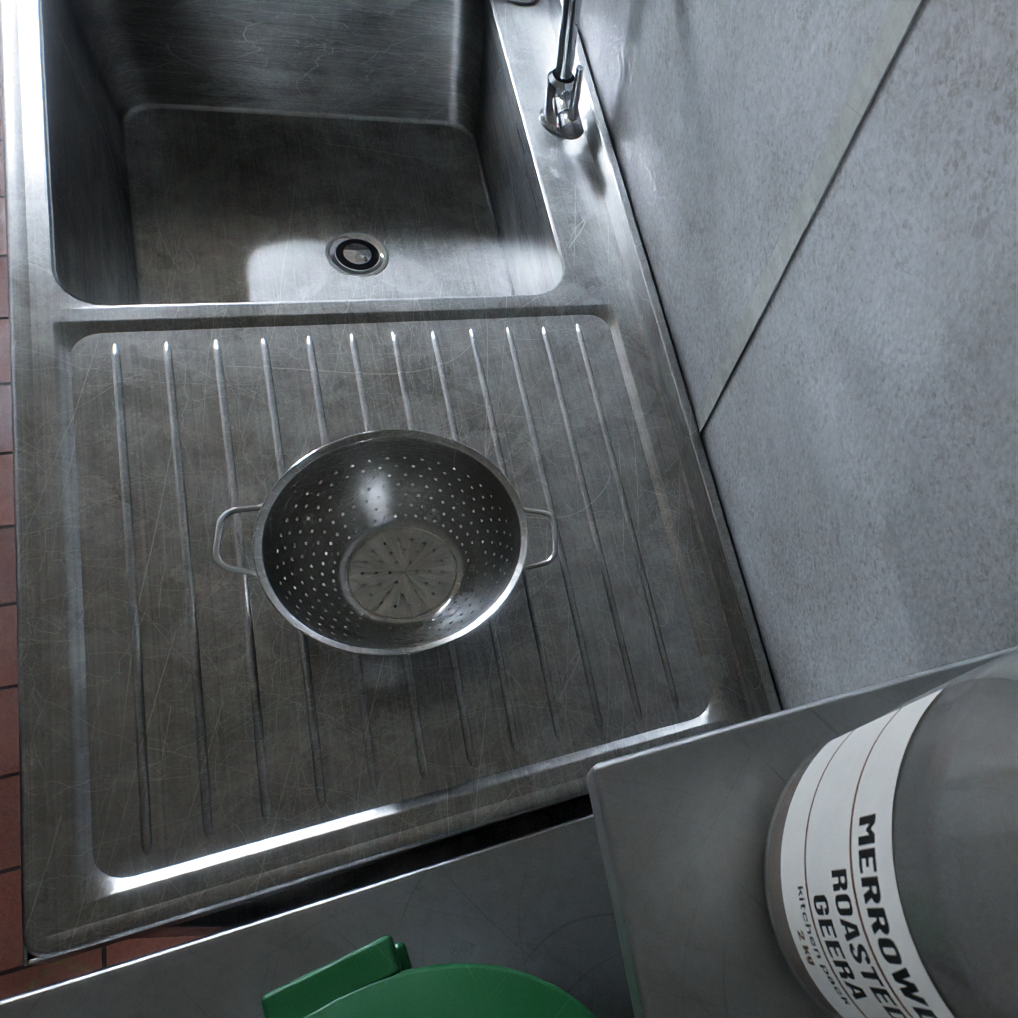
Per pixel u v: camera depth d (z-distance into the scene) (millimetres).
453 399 1078
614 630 1028
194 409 969
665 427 1159
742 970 416
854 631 811
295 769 863
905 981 309
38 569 854
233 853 818
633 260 1201
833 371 775
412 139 1571
